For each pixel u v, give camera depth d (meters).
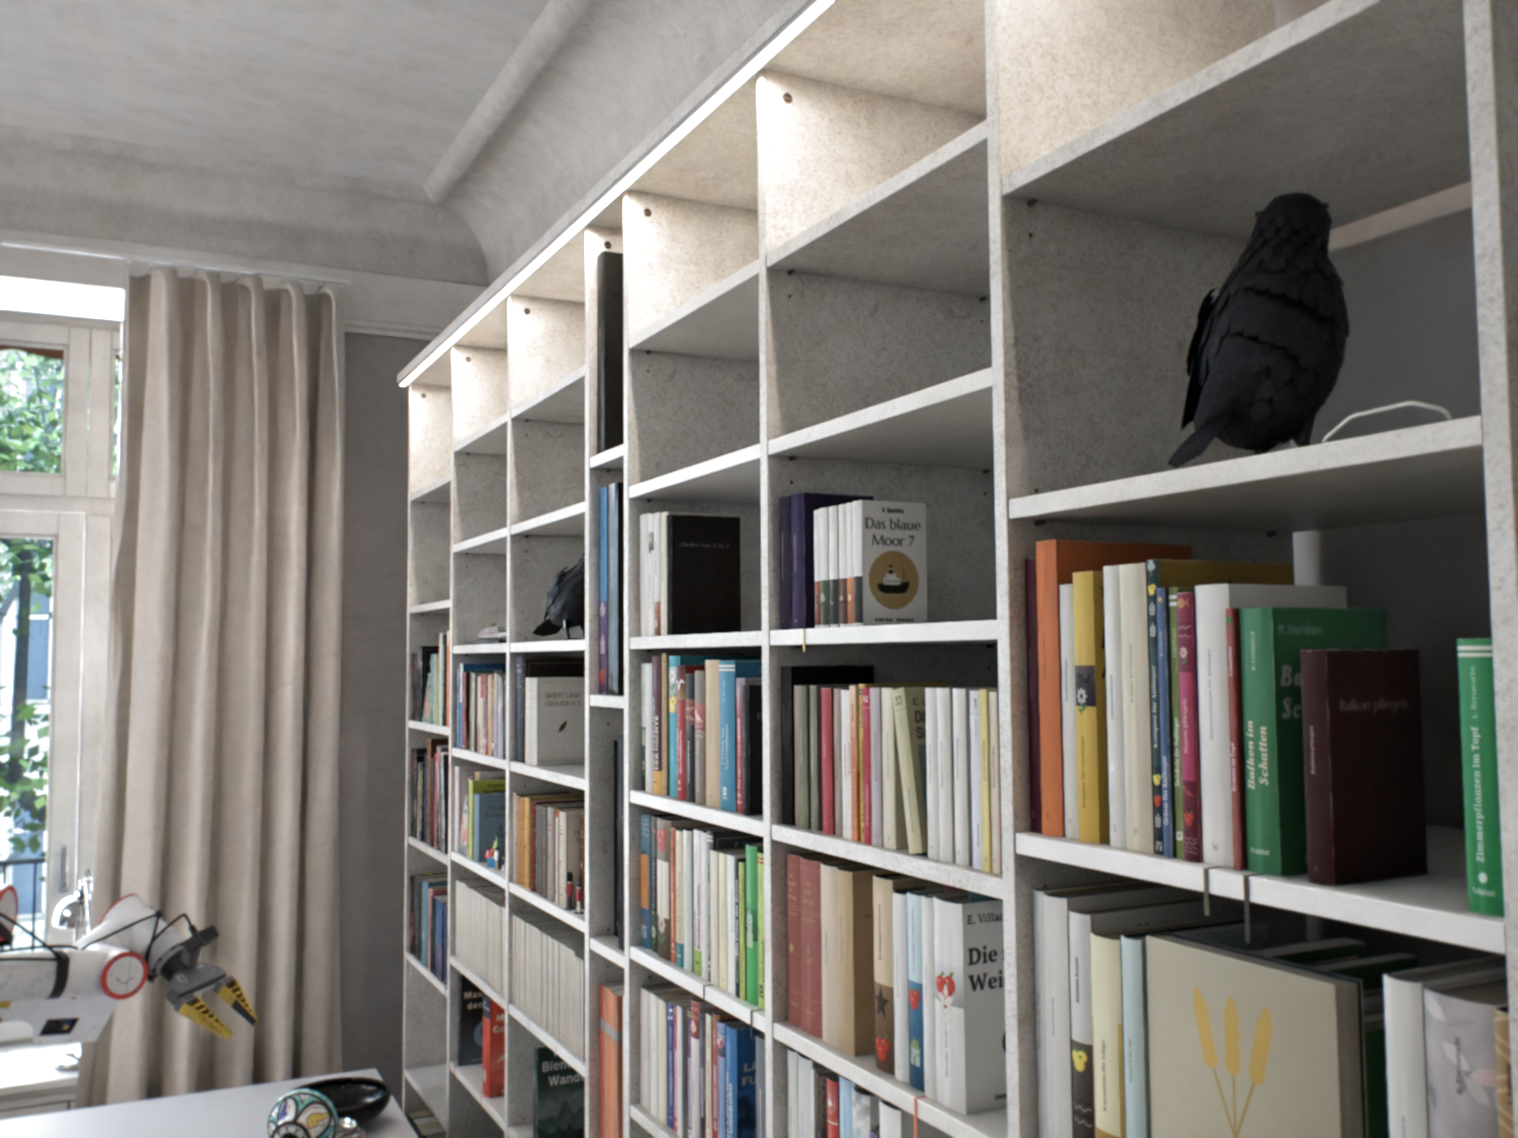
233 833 3.960
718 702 1.900
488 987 2.898
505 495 3.346
